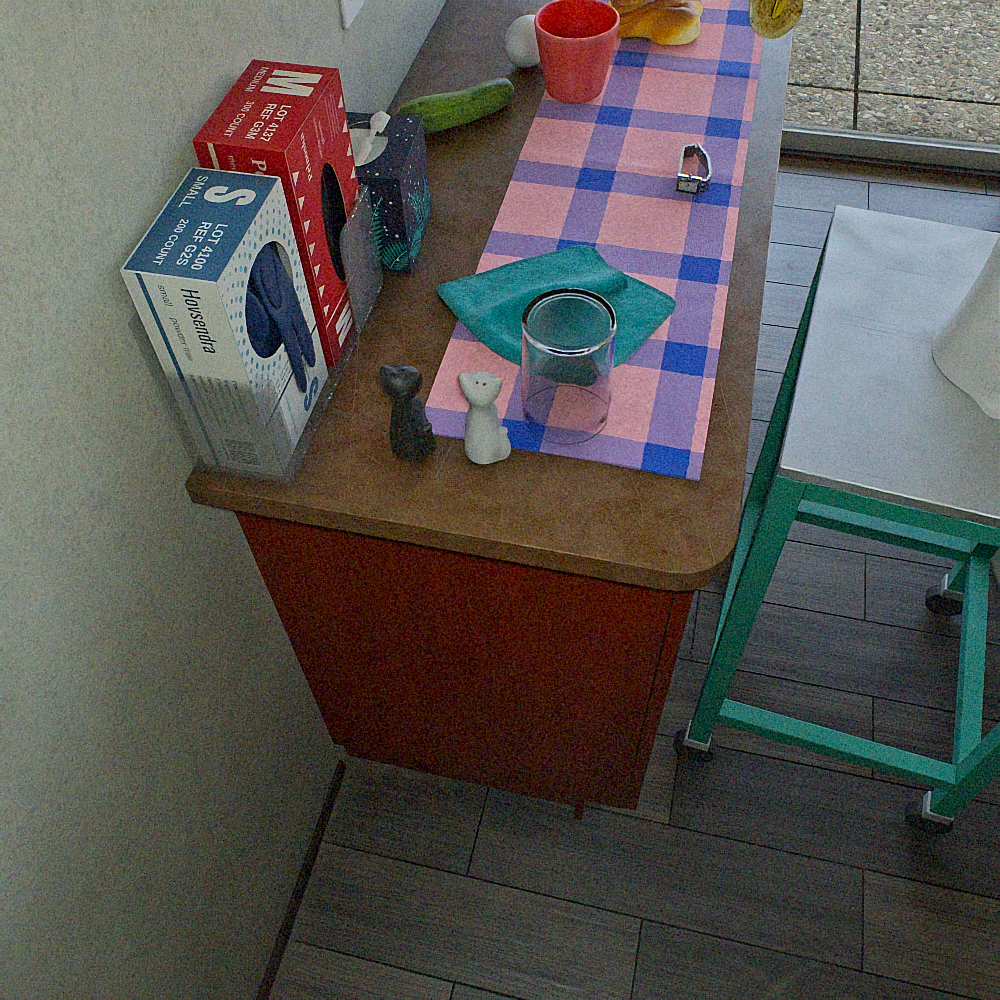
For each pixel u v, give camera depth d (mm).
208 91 833
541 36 1205
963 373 1021
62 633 758
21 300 645
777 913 1471
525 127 1247
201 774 1065
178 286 729
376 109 1244
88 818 845
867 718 1655
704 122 1236
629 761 1321
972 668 1482
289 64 870
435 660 1209
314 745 1453
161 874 1009
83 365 725
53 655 752
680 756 1624
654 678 1132
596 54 1208
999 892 1480
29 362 664
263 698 1211
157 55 750
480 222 1133
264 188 786
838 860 1515
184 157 813
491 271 1070
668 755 1626
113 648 837
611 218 1123
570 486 895
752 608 1193
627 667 1102
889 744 1626
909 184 2540
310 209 858
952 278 1135
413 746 1474
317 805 1522
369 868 1529
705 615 1784
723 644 1283
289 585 1138
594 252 1082
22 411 666
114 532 807
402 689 1307
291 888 1463
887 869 1505
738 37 1359
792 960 1431
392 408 886
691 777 1602
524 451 922
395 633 1174
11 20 593
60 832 805
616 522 869
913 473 964
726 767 1610
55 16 630
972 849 1519
